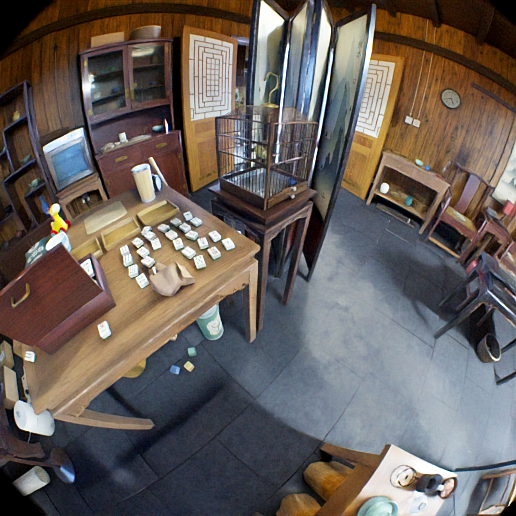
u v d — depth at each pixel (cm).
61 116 83.9
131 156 144.6
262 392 94.3
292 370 104.2
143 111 150.2
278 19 50.1
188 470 58.3
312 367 105.8
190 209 74.9
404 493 20.3
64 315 28.4
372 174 233.2
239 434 76.8
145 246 58.5
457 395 82.5
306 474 59.0
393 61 125.0
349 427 80.1
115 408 72.2
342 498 28.0
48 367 25.2
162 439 67.7
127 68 91.5
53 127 82.5
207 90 173.5
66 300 27.4
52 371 25.1
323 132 102.2
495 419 55.7
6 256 74.9
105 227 64.6
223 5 103.3
